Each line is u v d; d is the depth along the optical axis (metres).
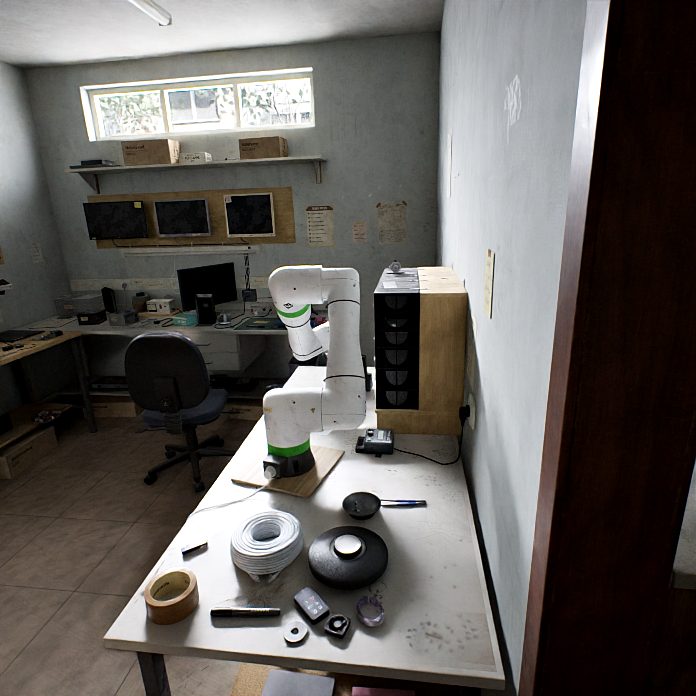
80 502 2.563
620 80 0.408
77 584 1.985
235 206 3.371
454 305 1.467
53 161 3.626
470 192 1.416
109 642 0.875
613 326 0.471
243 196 3.335
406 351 1.701
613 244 0.449
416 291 1.505
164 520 2.383
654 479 0.514
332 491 1.307
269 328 3.068
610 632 0.582
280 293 1.441
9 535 2.313
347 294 1.421
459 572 1.000
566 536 0.550
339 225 3.468
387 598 0.940
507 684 0.847
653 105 0.411
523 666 0.681
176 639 0.866
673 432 0.495
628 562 0.549
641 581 0.554
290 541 1.030
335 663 0.811
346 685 1.331
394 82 3.135
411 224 3.394
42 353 3.642
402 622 0.884
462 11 1.669
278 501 1.271
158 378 2.380
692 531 0.813
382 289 1.568
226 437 3.253
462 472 1.376
